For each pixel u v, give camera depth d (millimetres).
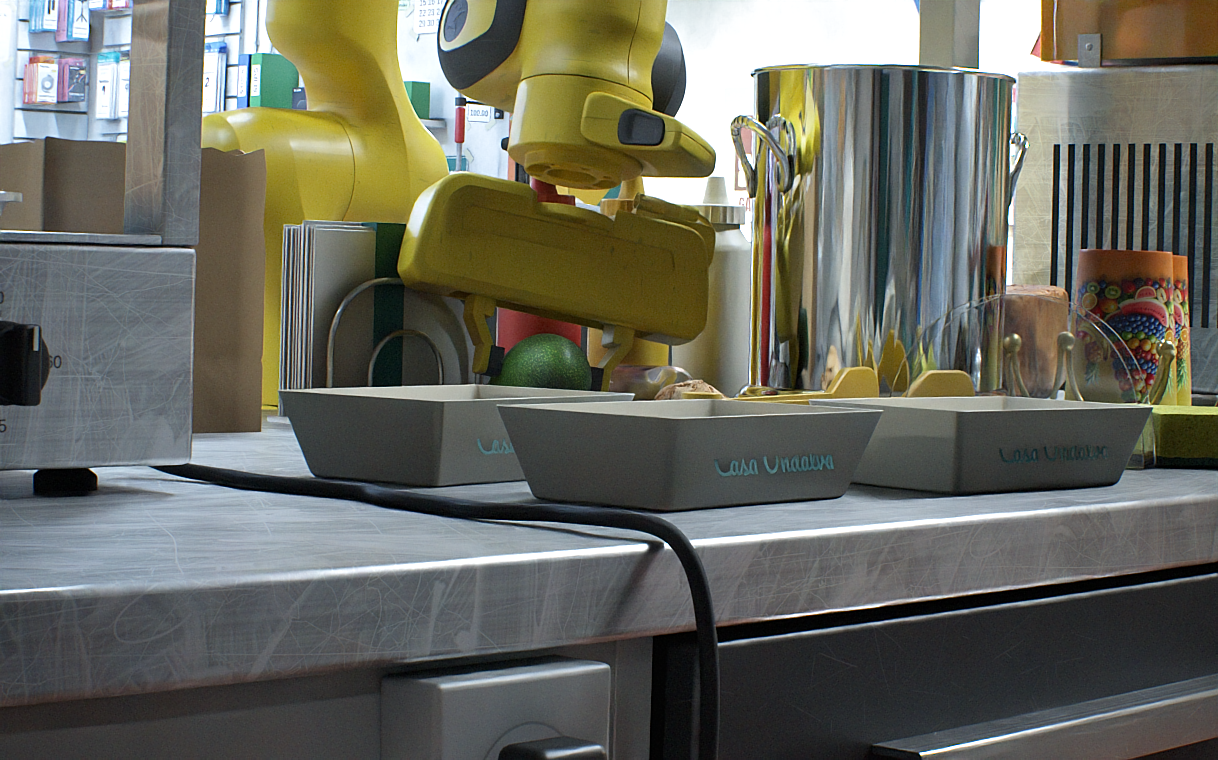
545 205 1591
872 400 1247
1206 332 2129
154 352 1040
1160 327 1666
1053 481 1206
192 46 1046
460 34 1669
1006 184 1655
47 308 1000
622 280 1609
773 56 11322
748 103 11419
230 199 1457
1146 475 1315
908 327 1606
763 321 1655
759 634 966
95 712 762
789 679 972
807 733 982
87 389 1016
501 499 1076
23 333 964
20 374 965
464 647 847
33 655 721
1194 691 1158
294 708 820
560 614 880
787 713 973
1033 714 1090
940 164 1606
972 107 1615
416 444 1120
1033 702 1096
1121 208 2188
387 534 916
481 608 852
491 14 1645
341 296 1569
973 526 1056
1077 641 1120
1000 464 1174
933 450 1162
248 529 916
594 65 1594
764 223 1654
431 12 7211
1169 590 1176
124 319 1028
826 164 1612
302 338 1567
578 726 874
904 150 1600
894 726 1023
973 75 1615
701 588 903
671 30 1749
